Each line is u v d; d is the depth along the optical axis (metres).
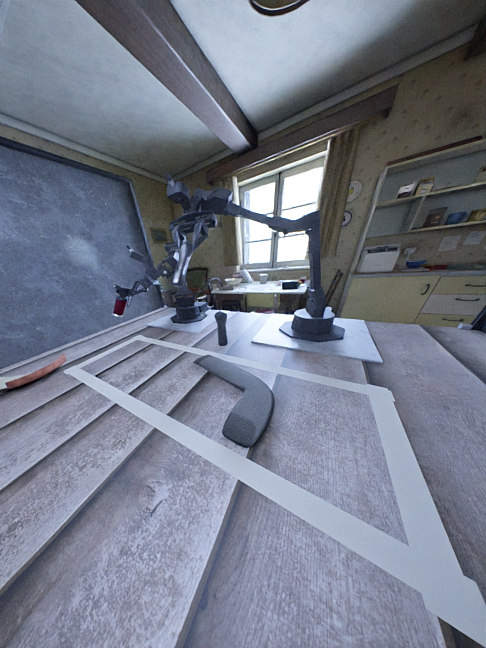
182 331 0.811
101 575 0.186
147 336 0.803
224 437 0.312
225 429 0.317
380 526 0.195
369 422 0.308
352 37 1.099
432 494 0.214
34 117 1.379
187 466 0.275
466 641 0.136
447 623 0.143
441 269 1.489
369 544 0.185
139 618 0.160
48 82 1.145
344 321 0.695
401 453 0.258
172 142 1.856
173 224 0.531
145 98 1.334
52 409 0.428
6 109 1.289
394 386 0.375
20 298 0.670
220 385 0.440
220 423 0.339
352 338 0.566
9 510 0.248
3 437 0.367
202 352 0.606
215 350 0.610
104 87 1.218
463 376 0.379
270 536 0.198
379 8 0.976
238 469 0.263
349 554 0.180
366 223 1.711
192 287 3.248
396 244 1.581
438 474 0.231
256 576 0.174
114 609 0.166
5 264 0.621
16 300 0.662
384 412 0.322
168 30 0.873
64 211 0.729
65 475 0.283
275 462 0.266
